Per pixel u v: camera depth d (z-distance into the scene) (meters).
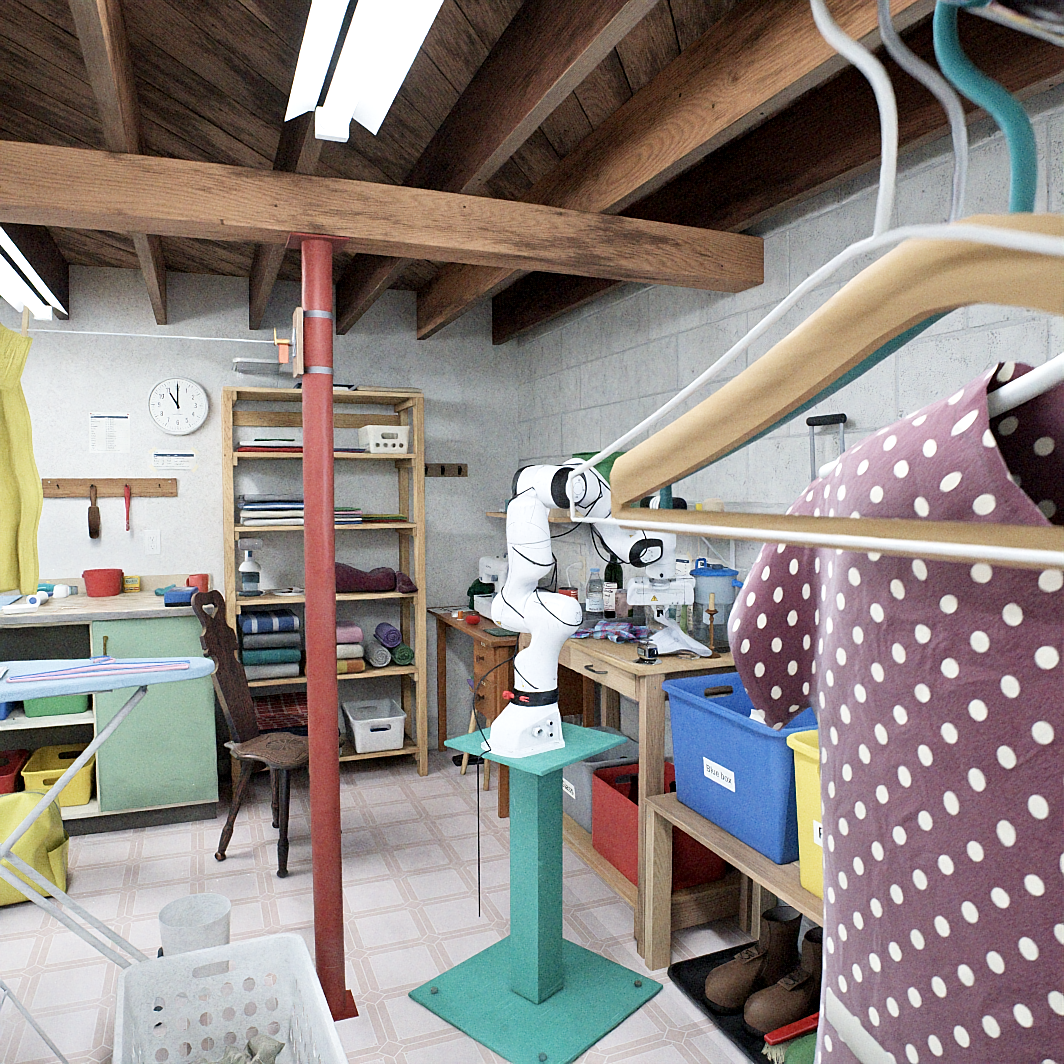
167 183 1.785
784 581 0.495
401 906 2.607
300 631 3.943
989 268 0.215
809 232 2.225
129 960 2.268
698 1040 1.945
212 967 2.122
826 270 0.242
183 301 3.677
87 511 3.564
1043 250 0.178
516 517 2.005
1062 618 0.320
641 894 2.305
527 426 4.201
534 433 4.113
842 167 1.907
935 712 0.384
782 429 2.355
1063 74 1.400
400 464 3.959
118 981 1.737
